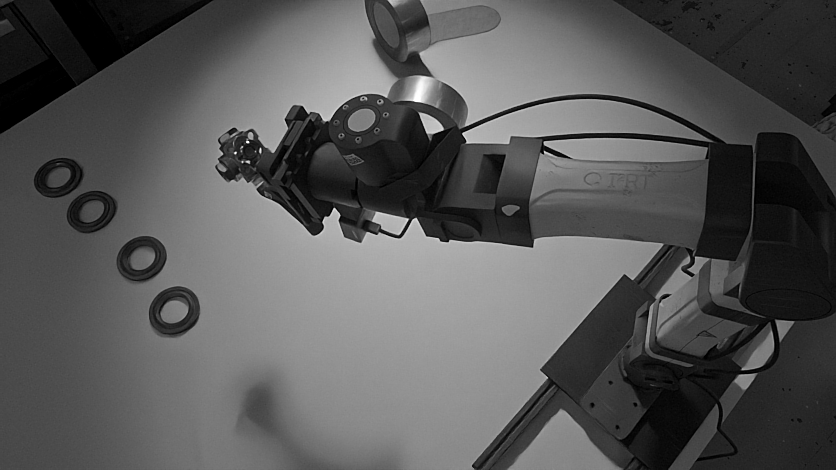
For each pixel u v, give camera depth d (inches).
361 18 42.97
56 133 38.10
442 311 33.26
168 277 33.87
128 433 30.10
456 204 18.68
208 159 37.43
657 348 24.38
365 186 20.49
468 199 18.61
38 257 34.28
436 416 30.73
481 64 41.25
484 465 29.11
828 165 38.04
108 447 29.79
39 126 38.32
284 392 31.14
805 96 77.20
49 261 34.18
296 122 21.48
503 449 29.32
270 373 31.57
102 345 32.07
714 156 16.24
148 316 32.84
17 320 32.61
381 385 31.39
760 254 15.08
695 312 21.27
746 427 58.63
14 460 29.45
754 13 83.63
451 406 30.97
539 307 33.46
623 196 16.82
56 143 37.76
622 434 29.13
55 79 66.44
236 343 32.25
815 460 57.38
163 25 52.06
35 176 36.37
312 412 30.72
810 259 14.99
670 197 16.28
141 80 40.12
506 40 42.28
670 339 23.84
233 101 39.47
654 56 41.85
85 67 44.41
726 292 18.36
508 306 33.46
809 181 15.96
